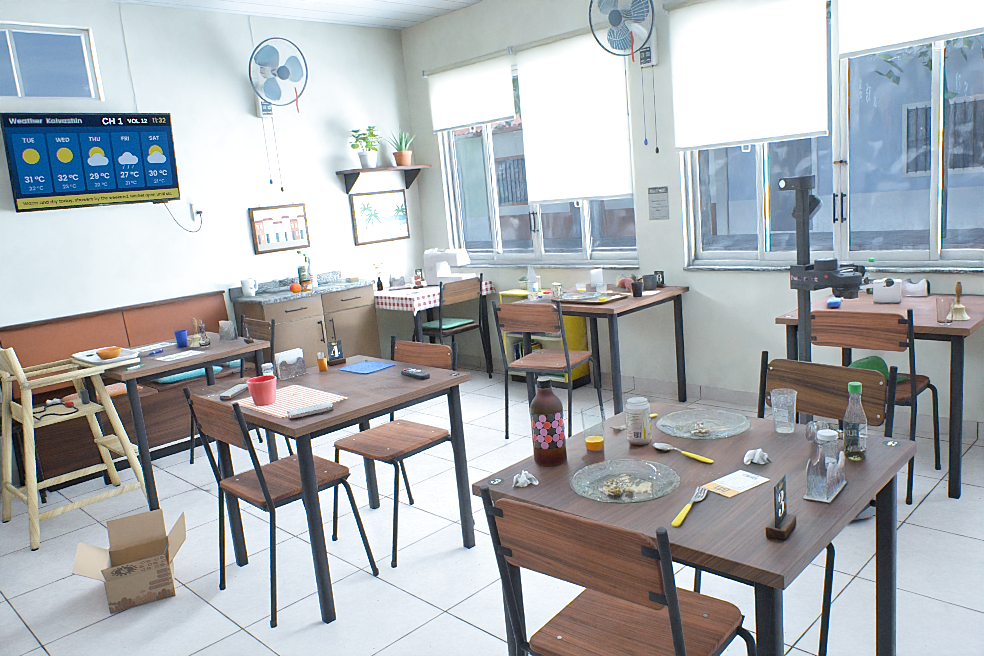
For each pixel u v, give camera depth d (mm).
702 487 1739
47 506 4102
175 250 5092
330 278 5940
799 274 2973
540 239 5704
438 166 6284
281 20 5527
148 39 4882
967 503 3142
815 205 3045
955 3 3492
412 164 6466
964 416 3843
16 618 2940
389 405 2772
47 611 2971
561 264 5597
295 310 5216
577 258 5486
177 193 4991
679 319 4778
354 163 6052
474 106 5795
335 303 5486
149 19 4878
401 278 6249
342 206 5999
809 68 4004
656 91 4719
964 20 3481
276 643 2603
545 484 1846
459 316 6467
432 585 2891
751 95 4253
